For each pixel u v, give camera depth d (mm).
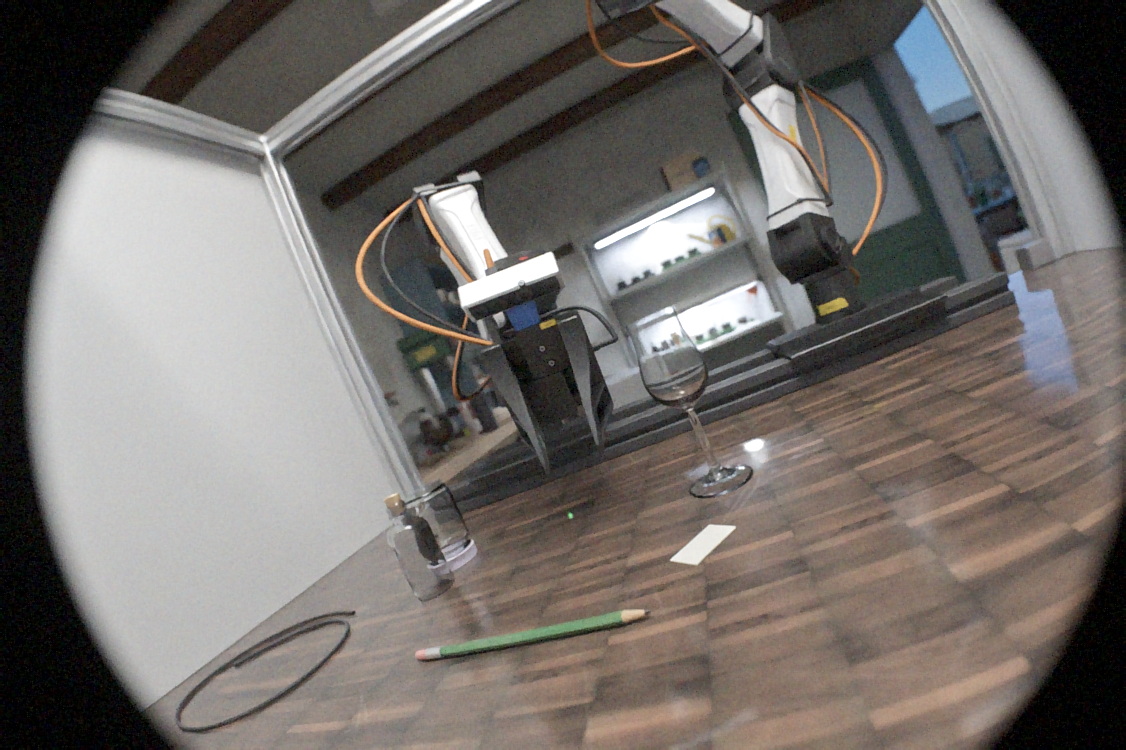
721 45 649
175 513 517
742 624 228
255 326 741
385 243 554
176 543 504
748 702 179
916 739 130
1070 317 394
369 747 241
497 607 360
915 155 2688
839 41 2782
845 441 384
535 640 289
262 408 697
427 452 1984
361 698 298
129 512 466
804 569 248
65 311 463
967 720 126
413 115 2246
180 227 663
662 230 3172
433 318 536
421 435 2012
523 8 1828
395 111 2151
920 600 188
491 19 1692
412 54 782
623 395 2308
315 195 2534
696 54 2625
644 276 2980
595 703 215
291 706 318
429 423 1912
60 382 436
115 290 536
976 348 445
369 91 827
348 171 2469
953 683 142
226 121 1681
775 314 2832
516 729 217
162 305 597
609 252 3266
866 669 168
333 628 450
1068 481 204
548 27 2013
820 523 285
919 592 193
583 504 518
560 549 422
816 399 527
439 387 2825
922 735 130
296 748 260
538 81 2261
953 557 202
